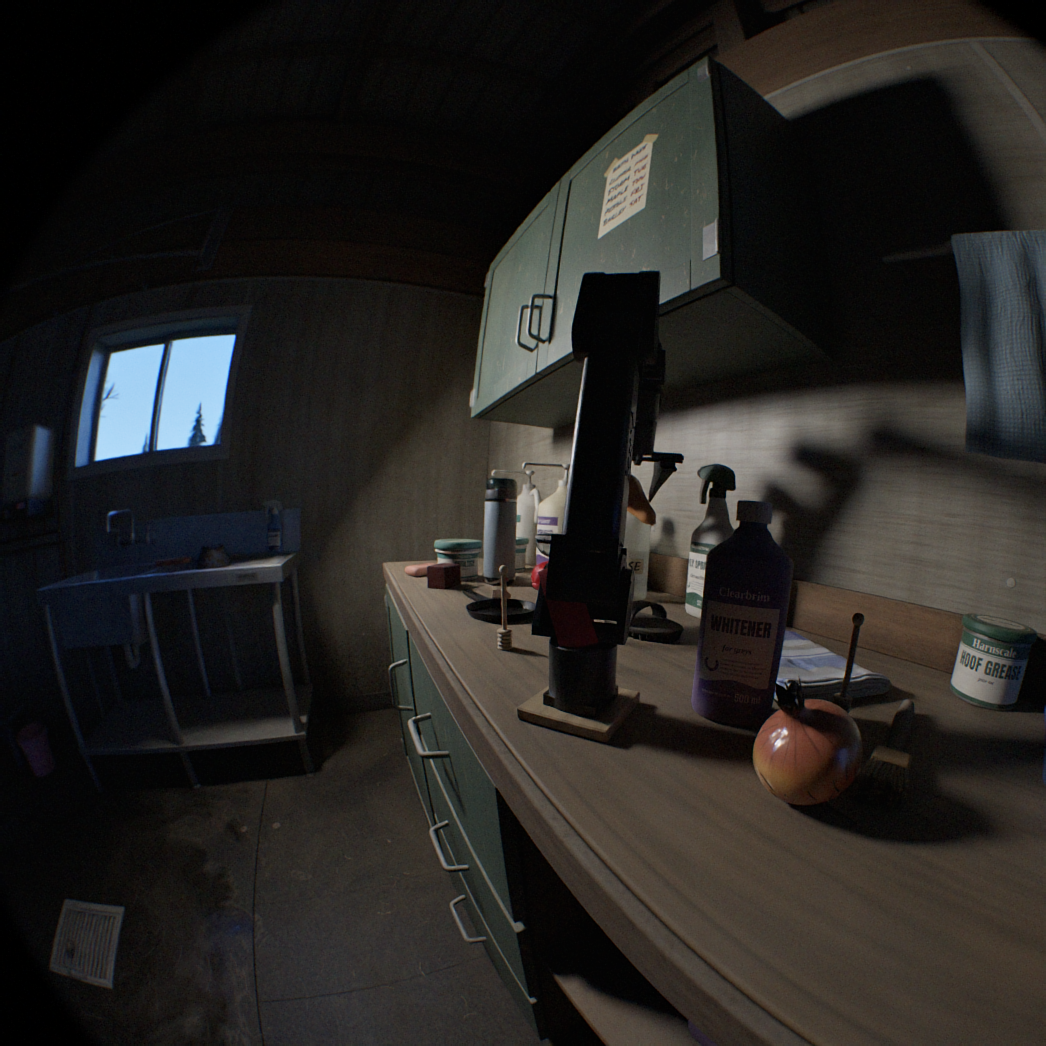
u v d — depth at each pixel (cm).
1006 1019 5.5
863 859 18.5
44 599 43.7
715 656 35.0
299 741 126.6
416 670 73.1
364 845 104.8
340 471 164.7
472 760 41.1
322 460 158.0
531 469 163.8
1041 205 19.5
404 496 187.1
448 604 74.5
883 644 57.6
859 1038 8.0
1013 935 9.8
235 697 138.3
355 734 168.9
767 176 42.5
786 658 50.1
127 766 84.4
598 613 35.0
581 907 44.9
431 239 156.3
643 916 16.0
